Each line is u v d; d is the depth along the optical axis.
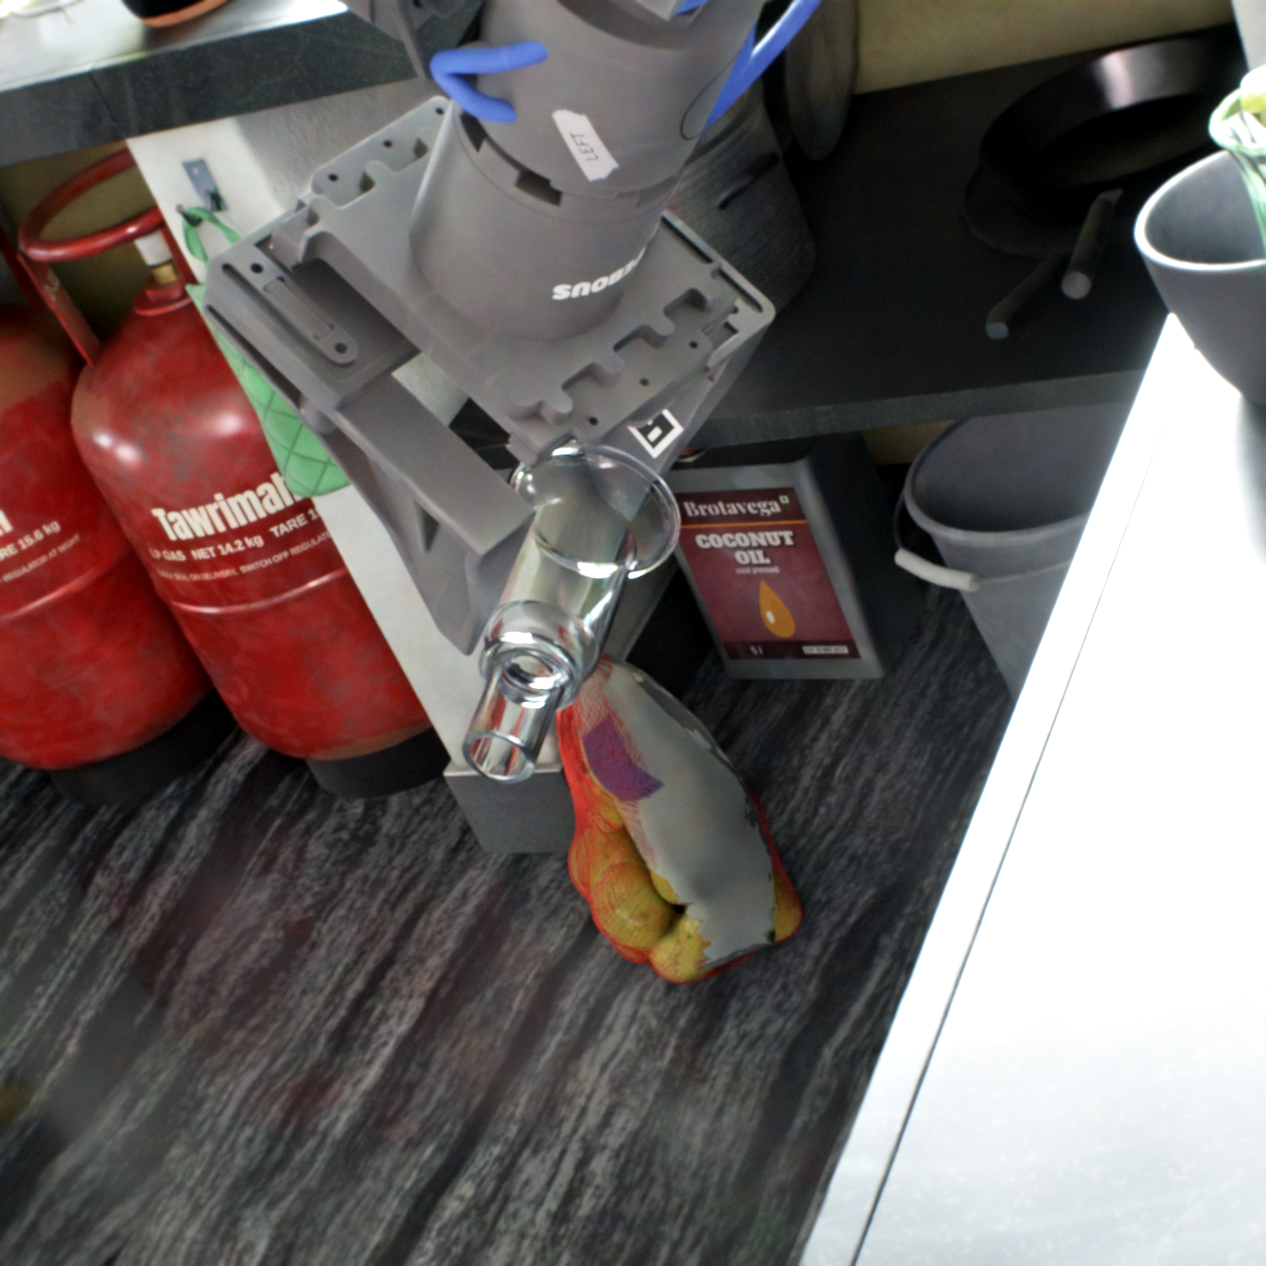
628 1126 1.864
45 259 2.073
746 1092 1.847
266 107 1.724
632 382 0.596
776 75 2.172
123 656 2.421
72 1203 2.040
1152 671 0.733
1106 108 1.994
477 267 0.568
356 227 0.586
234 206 1.837
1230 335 0.794
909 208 2.009
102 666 2.415
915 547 2.376
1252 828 0.661
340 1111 2.007
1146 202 1.823
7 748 2.484
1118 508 0.810
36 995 2.313
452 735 2.147
